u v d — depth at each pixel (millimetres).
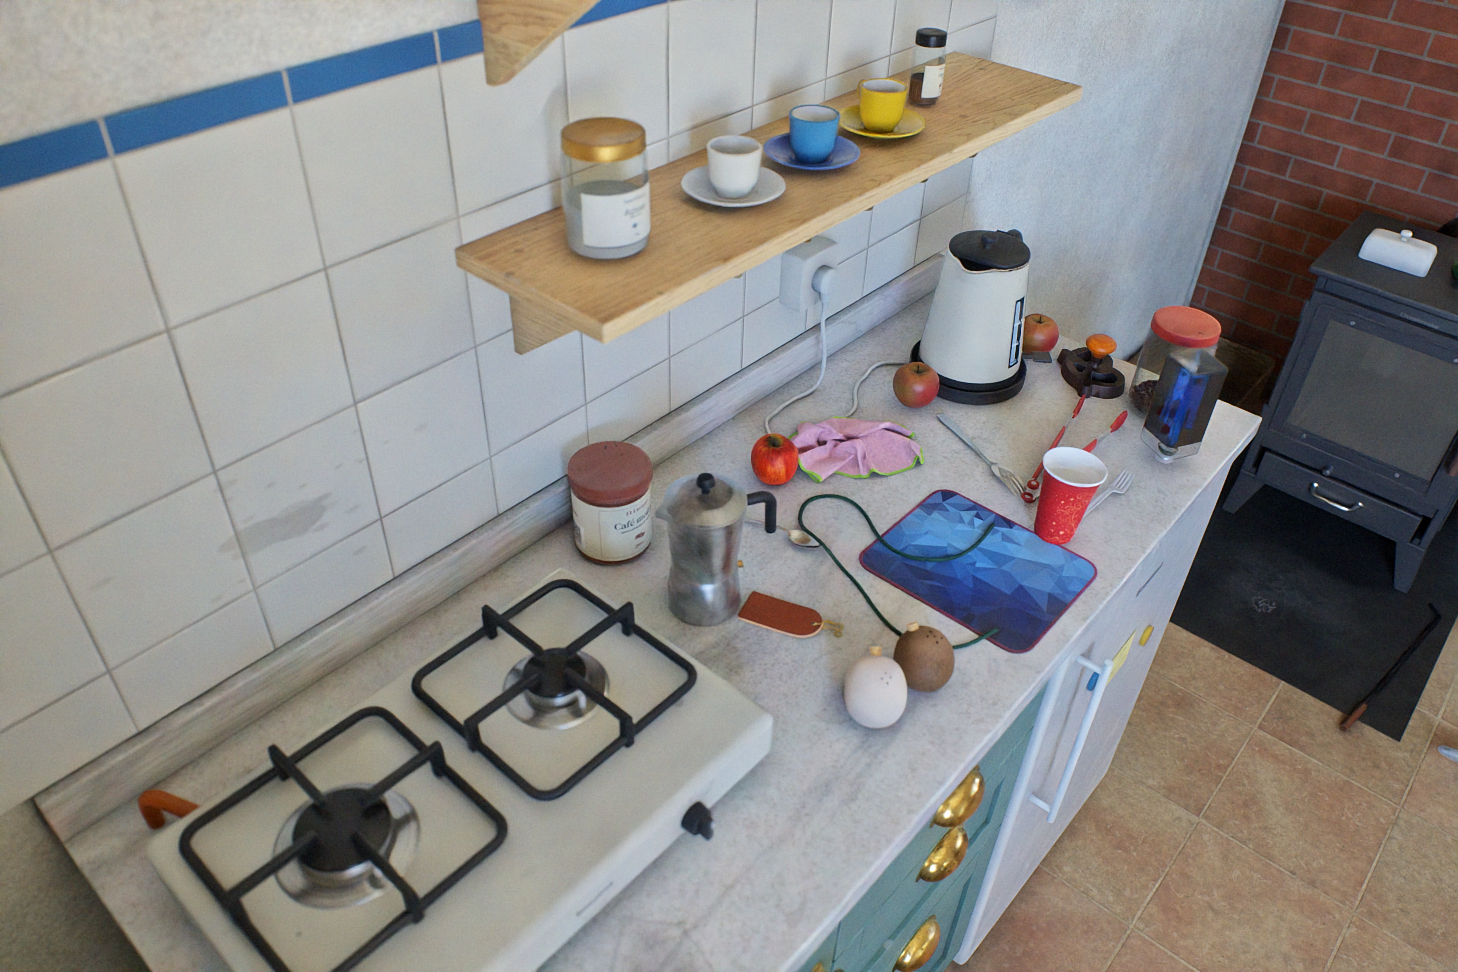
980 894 1679
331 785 981
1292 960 1876
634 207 1029
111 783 1018
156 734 1037
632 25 1126
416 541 1218
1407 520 2509
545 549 1350
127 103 787
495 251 1073
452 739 1026
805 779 1091
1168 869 2019
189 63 809
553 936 902
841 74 1444
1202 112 2674
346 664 1193
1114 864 2024
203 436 953
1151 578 1537
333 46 891
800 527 1396
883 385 1662
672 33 1175
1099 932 1915
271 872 871
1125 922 1932
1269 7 2727
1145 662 1864
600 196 1008
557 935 907
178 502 963
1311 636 2502
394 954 857
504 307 1164
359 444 1094
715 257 1074
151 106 796
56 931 1066
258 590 1076
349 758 1005
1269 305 3166
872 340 1766
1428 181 2735
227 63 830
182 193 845
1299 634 2506
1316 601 2595
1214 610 2563
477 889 905
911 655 1159
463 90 1003
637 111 1187
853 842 1035
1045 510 1357
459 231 1073
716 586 1227
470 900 897
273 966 830
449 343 1127
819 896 989
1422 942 1904
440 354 1124
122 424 890
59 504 877
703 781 1003
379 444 1114
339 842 906
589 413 1353
